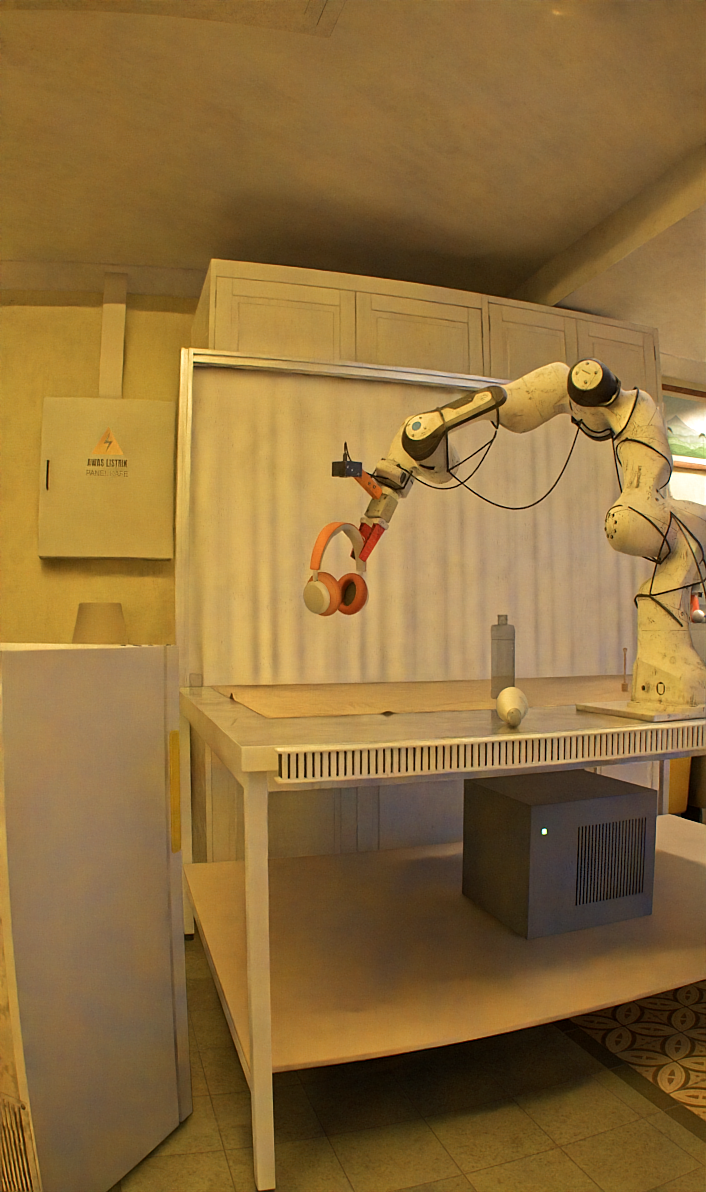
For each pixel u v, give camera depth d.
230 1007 1.422
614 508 1.549
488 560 2.753
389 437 2.653
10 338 3.184
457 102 2.167
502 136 2.335
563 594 2.830
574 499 2.858
